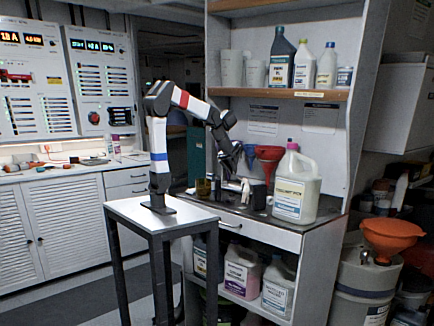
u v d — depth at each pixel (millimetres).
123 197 3064
